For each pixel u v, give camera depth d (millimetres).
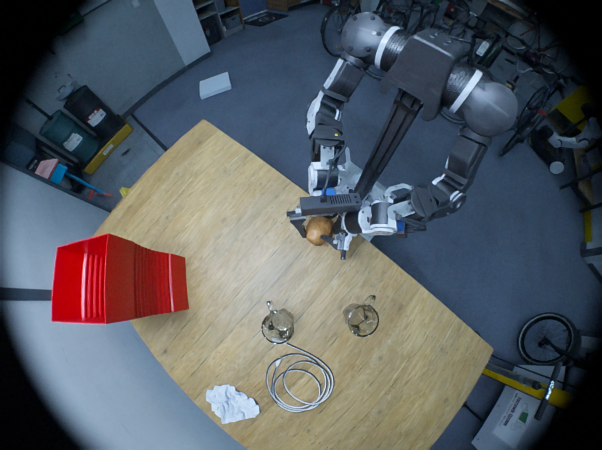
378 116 1762
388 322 508
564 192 1559
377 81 1966
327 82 410
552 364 677
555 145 1490
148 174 665
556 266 1265
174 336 489
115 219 607
